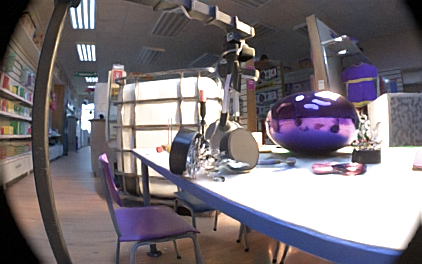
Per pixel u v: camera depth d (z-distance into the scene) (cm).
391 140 71.8
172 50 526.5
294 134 52.7
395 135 70.7
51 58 28.1
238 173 37.6
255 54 565.7
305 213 16.1
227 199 22.8
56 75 377.2
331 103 48.3
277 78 460.0
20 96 184.8
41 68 26.7
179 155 31.1
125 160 165.5
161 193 160.7
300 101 52.4
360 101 215.9
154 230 61.4
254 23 375.3
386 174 23.7
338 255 10.1
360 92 215.5
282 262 80.2
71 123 611.3
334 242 10.7
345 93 258.9
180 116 157.1
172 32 407.2
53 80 402.0
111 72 237.1
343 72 237.5
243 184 29.0
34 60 254.2
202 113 106.9
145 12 324.7
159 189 160.1
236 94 73.1
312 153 57.1
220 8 331.7
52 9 226.1
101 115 334.3
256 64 464.7
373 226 10.4
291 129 52.8
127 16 327.5
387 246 7.3
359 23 312.0
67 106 608.9
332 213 14.9
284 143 58.0
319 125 48.1
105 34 382.1
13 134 160.9
